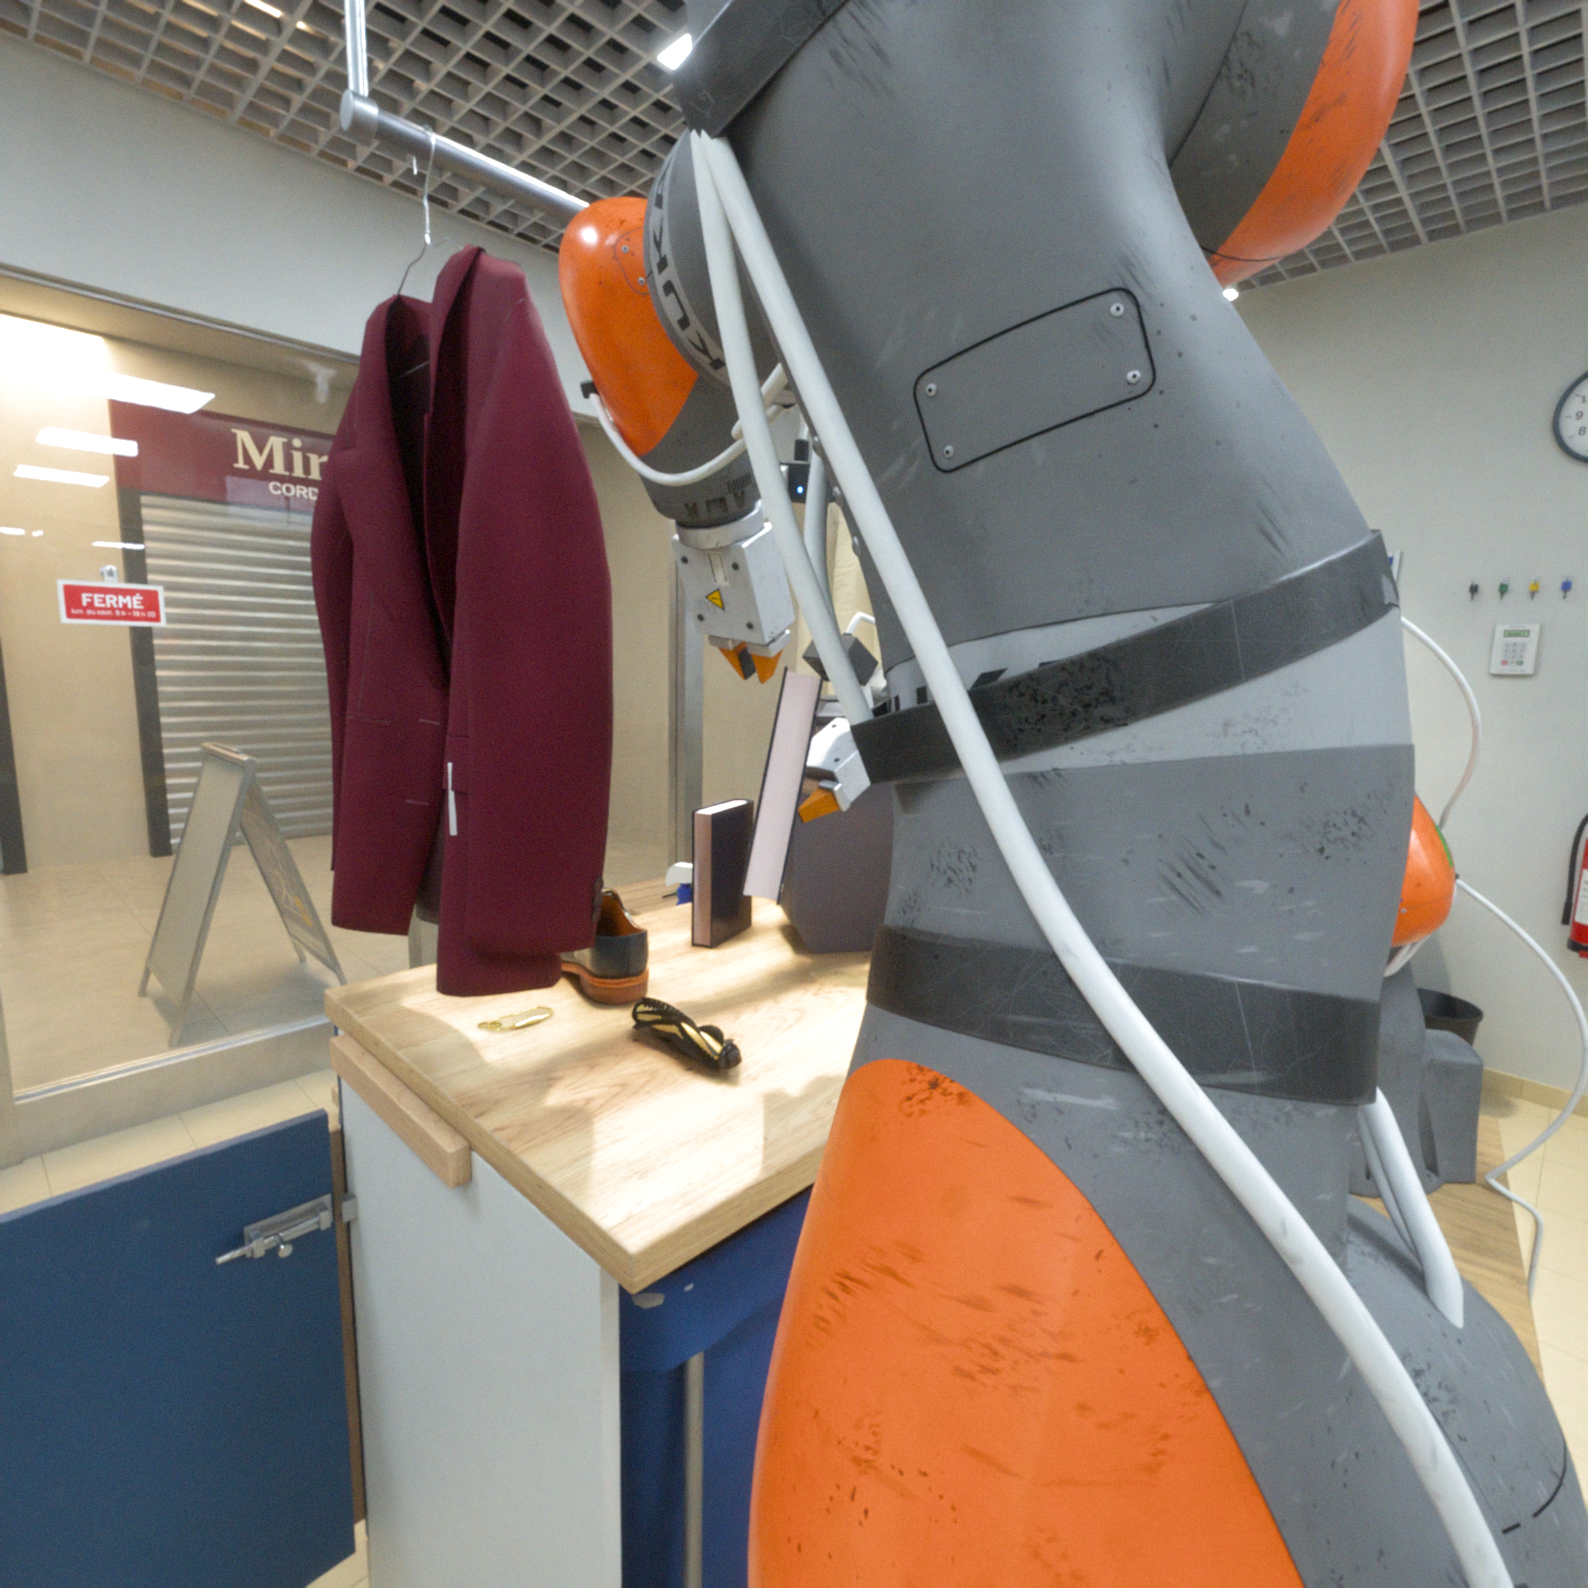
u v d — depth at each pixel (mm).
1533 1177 2337
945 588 206
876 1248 191
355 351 2554
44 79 2009
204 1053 2516
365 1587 1240
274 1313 1057
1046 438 183
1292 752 178
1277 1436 156
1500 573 2693
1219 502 179
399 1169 971
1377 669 189
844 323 200
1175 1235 162
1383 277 2831
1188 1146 166
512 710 774
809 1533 179
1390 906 190
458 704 816
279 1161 1040
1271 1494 153
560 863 820
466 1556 936
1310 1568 153
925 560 209
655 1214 680
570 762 813
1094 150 175
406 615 963
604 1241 663
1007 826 181
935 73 172
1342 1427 163
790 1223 899
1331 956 177
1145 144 184
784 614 712
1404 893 899
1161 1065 160
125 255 2151
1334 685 182
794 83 186
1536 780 2679
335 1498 1143
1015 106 172
